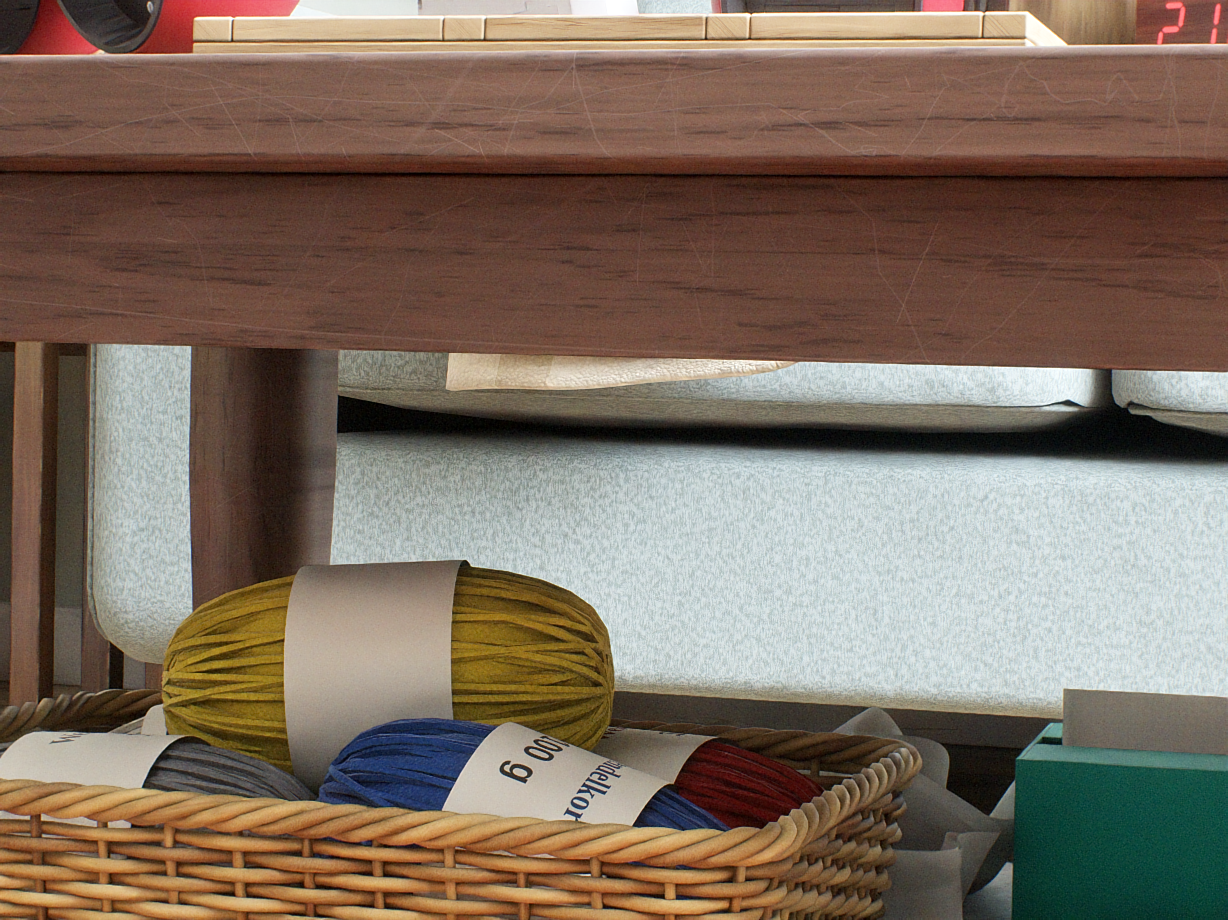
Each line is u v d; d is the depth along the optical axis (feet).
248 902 2.950
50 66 2.699
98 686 8.235
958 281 2.570
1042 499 6.114
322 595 3.271
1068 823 3.692
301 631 3.241
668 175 2.654
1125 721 3.898
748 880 2.982
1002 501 6.141
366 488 6.596
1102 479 6.080
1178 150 2.377
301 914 3.129
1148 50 2.384
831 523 6.259
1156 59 2.380
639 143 2.522
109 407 6.731
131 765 3.144
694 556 6.357
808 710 9.204
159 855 2.968
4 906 3.045
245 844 2.935
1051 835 3.698
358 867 2.915
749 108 2.490
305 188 2.765
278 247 2.775
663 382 6.267
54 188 2.849
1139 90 2.386
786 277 2.620
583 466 6.435
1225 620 6.002
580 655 3.258
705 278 2.643
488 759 3.018
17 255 2.864
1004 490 6.139
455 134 2.575
